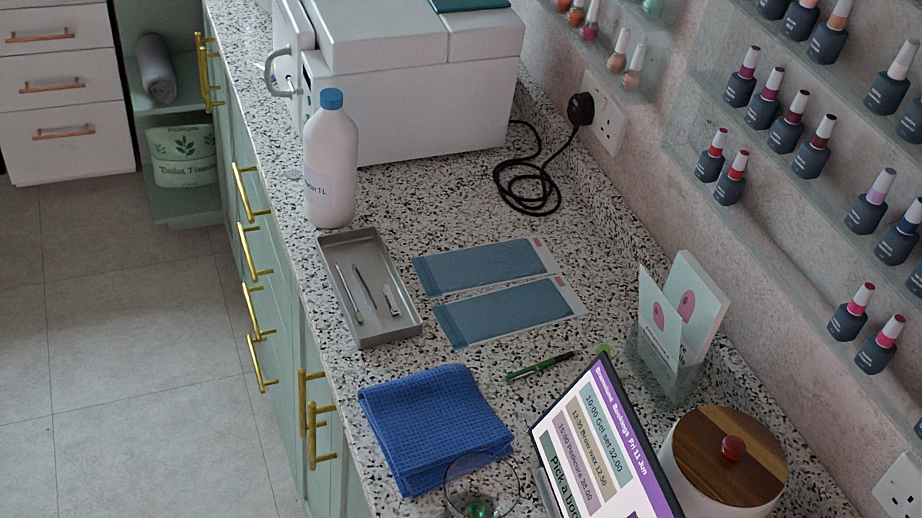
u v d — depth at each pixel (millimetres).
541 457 1127
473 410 1165
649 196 1396
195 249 2567
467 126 1546
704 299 1120
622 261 1442
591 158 1539
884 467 1023
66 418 2108
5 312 2318
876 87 892
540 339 1297
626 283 1405
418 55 1404
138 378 2215
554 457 1104
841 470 1091
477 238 1442
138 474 2023
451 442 1122
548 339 1299
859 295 970
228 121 2001
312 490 1775
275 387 2024
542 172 1542
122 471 2024
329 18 1384
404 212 1468
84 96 2488
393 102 1450
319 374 1309
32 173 2596
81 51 2394
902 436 989
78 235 2553
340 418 1184
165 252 2544
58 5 2292
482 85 1494
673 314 1094
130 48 2409
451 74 1454
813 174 1013
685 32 1237
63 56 2386
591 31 1423
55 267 2453
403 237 1423
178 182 2596
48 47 2353
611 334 1321
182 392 2200
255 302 2121
